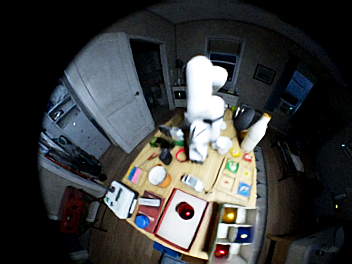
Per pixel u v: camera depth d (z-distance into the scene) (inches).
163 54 30.46
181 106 87.87
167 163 14.55
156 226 9.08
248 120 19.36
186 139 19.35
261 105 69.09
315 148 40.16
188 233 9.12
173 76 59.19
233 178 14.33
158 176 13.58
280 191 40.15
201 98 7.29
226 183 13.80
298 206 32.19
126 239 19.59
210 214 11.08
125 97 27.13
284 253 10.39
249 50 25.15
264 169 49.16
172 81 62.66
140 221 7.54
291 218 28.48
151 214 9.44
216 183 13.35
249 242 6.91
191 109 8.46
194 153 12.08
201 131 10.61
